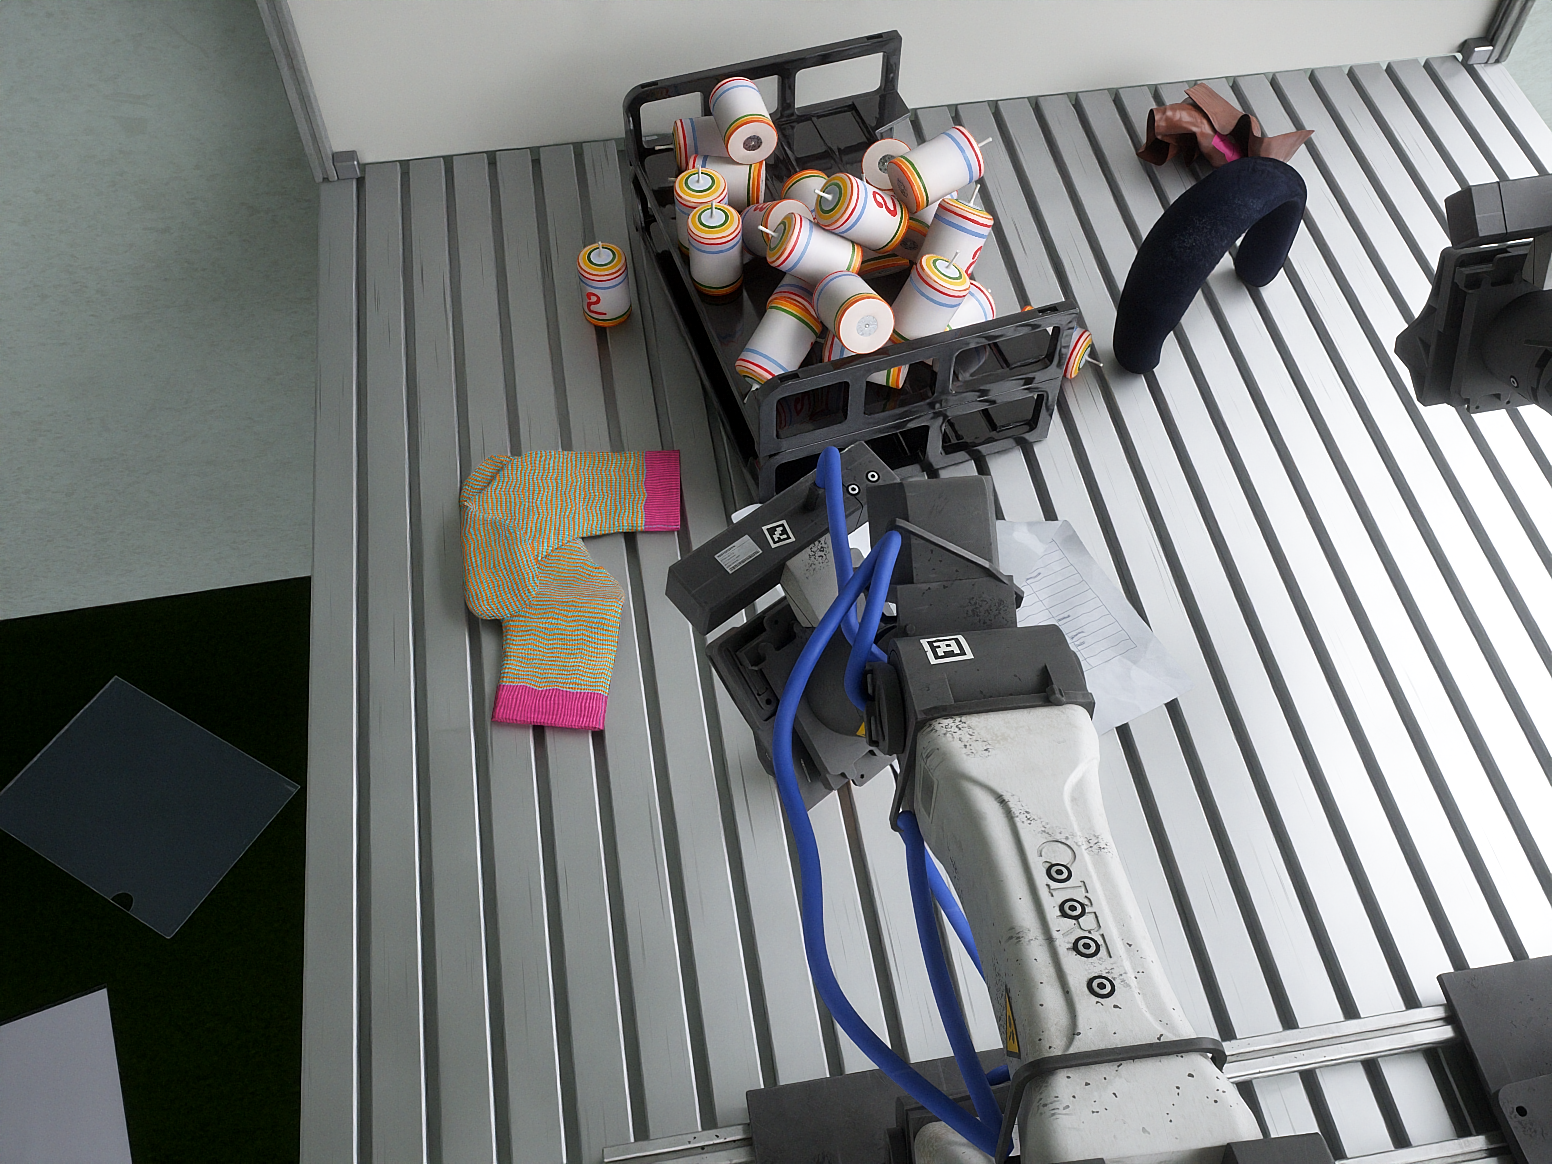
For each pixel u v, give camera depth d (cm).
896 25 126.3
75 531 178.6
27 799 175.8
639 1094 84.5
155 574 188.3
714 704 99.3
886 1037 85.3
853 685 58.0
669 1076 83.9
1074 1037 42.1
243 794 176.5
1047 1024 42.7
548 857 92.8
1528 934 89.2
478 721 98.4
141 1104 155.6
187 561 187.3
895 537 59.0
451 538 105.7
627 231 124.3
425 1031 86.2
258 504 180.8
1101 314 119.1
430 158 143.3
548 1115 82.6
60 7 123.7
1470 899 90.4
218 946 165.6
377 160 128.9
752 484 105.6
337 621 101.5
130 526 179.7
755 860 91.5
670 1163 79.2
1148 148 130.6
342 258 122.2
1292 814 93.6
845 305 94.9
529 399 113.4
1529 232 78.7
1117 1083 40.8
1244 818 93.5
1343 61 137.9
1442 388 88.9
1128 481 109.2
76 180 137.9
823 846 92.1
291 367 162.9
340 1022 85.5
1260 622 102.0
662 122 130.6
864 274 106.5
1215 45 133.8
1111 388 114.5
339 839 92.1
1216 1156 39.6
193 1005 161.7
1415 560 105.2
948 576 60.8
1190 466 110.4
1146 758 95.9
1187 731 97.2
